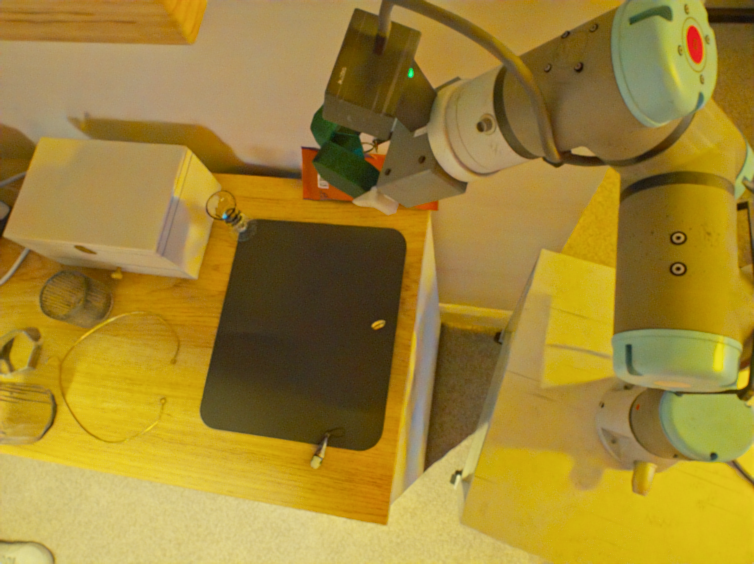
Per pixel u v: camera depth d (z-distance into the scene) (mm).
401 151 389
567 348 765
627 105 246
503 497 716
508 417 747
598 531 688
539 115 267
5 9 179
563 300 788
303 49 520
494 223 850
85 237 636
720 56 1660
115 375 694
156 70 591
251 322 688
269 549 1394
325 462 622
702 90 243
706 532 671
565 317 780
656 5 227
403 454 776
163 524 1452
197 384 674
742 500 676
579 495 704
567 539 690
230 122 674
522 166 669
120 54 572
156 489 1485
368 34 317
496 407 754
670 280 271
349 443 623
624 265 297
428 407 1329
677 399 536
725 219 279
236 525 1424
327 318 675
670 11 228
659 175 293
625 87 240
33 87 665
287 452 632
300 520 1406
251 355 674
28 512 1515
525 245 919
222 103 634
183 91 622
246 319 691
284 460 630
